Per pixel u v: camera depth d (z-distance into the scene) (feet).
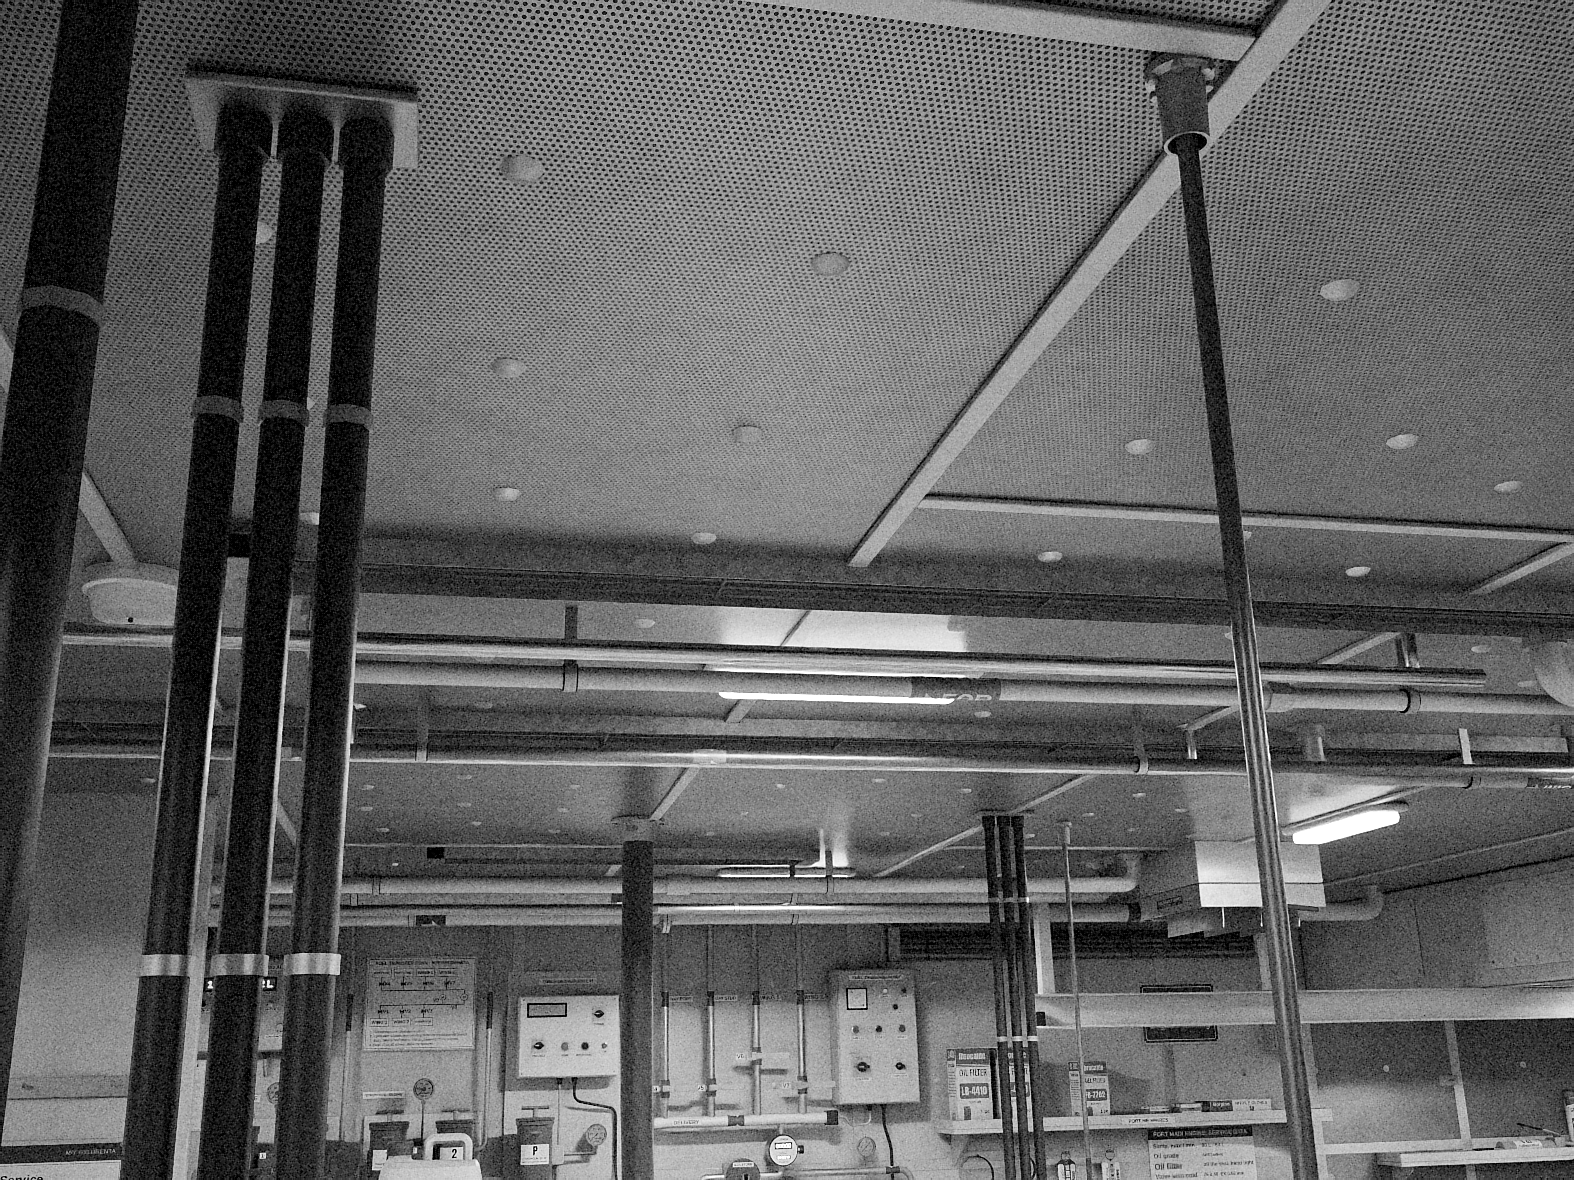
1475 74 3.019
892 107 3.075
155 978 2.490
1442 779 8.890
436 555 5.456
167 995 2.488
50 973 9.585
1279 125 3.167
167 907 2.522
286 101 2.953
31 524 2.257
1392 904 17.822
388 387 4.255
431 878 12.598
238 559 5.310
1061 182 3.351
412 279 3.686
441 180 3.284
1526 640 6.973
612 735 8.404
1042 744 8.931
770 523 5.385
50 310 2.353
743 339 4.030
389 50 2.866
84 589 5.679
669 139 3.161
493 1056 17.289
